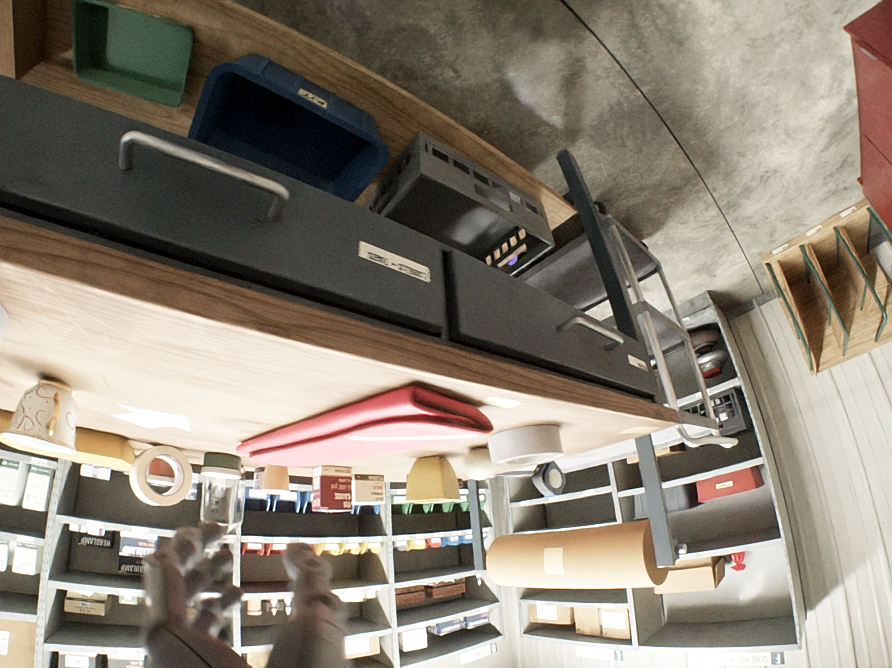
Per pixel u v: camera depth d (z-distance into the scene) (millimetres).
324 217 356
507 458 561
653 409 658
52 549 1071
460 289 445
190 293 235
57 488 1162
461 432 419
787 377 1819
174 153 235
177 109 654
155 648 84
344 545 2002
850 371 1530
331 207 368
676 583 1689
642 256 1418
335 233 357
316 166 861
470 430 417
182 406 401
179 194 263
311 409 426
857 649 1056
